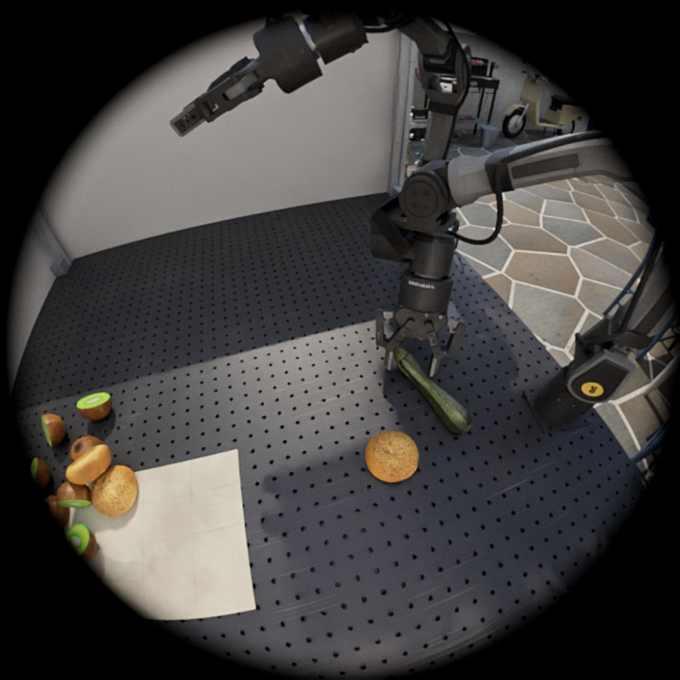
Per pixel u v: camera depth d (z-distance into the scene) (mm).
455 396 486
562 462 408
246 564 342
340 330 584
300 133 759
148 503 386
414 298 410
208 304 641
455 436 444
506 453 423
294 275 697
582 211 2646
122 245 822
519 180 269
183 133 297
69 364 545
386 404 480
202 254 766
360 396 491
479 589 317
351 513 381
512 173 268
